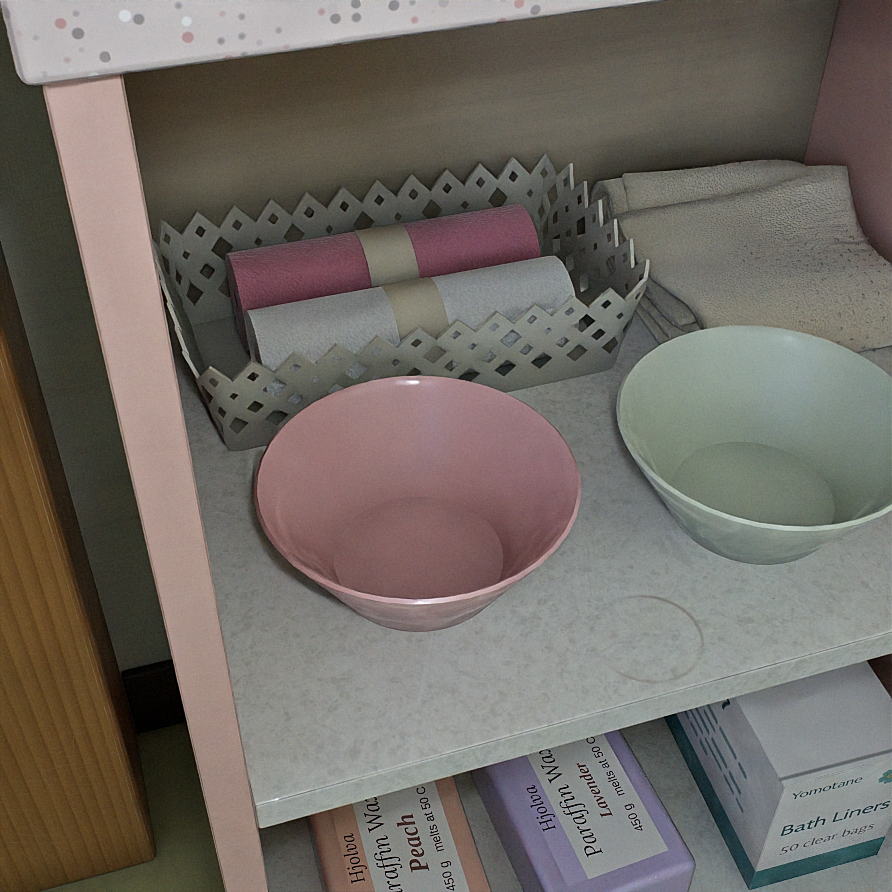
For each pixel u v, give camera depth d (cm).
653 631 50.5
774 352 56.9
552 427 51.8
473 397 53.8
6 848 76.2
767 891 74.0
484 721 47.3
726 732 72.9
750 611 51.3
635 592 52.0
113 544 77.6
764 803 69.4
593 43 63.7
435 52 61.4
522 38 62.3
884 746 68.5
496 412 53.5
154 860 82.3
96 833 78.0
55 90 25.3
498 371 62.0
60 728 70.5
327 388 56.5
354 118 62.3
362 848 70.6
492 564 52.4
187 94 58.8
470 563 52.4
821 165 71.6
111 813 77.2
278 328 56.4
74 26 23.7
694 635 50.4
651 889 70.0
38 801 74.2
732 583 52.4
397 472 54.9
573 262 69.4
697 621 50.9
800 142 72.2
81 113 25.7
